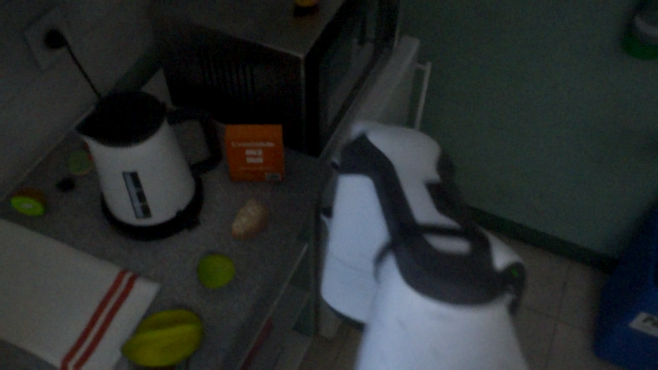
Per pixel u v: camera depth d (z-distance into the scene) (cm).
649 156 164.0
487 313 32.6
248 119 122.8
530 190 192.8
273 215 108.2
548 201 193.0
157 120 91.8
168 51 117.6
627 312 165.0
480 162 193.0
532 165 184.5
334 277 51.6
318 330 190.7
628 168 169.9
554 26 147.8
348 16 110.3
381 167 45.2
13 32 98.9
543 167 183.2
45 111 111.9
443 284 32.5
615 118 159.7
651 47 131.1
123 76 130.9
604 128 163.5
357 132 70.7
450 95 177.9
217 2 111.7
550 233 203.7
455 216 39.0
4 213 107.1
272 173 110.9
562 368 184.9
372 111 133.7
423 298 32.6
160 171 95.7
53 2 104.7
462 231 36.4
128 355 87.2
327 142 124.4
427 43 167.6
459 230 36.4
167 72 122.8
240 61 110.8
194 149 117.3
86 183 111.6
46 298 96.9
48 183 111.4
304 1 108.1
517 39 154.7
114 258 102.0
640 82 149.0
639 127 158.6
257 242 104.6
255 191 111.4
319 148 120.4
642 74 147.2
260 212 107.1
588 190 182.3
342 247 50.6
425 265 33.5
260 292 99.3
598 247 198.8
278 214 108.3
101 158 92.3
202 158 115.9
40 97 109.5
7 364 90.4
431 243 35.5
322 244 143.4
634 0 135.0
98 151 91.5
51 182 111.6
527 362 185.9
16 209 107.7
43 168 113.5
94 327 94.1
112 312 95.7
